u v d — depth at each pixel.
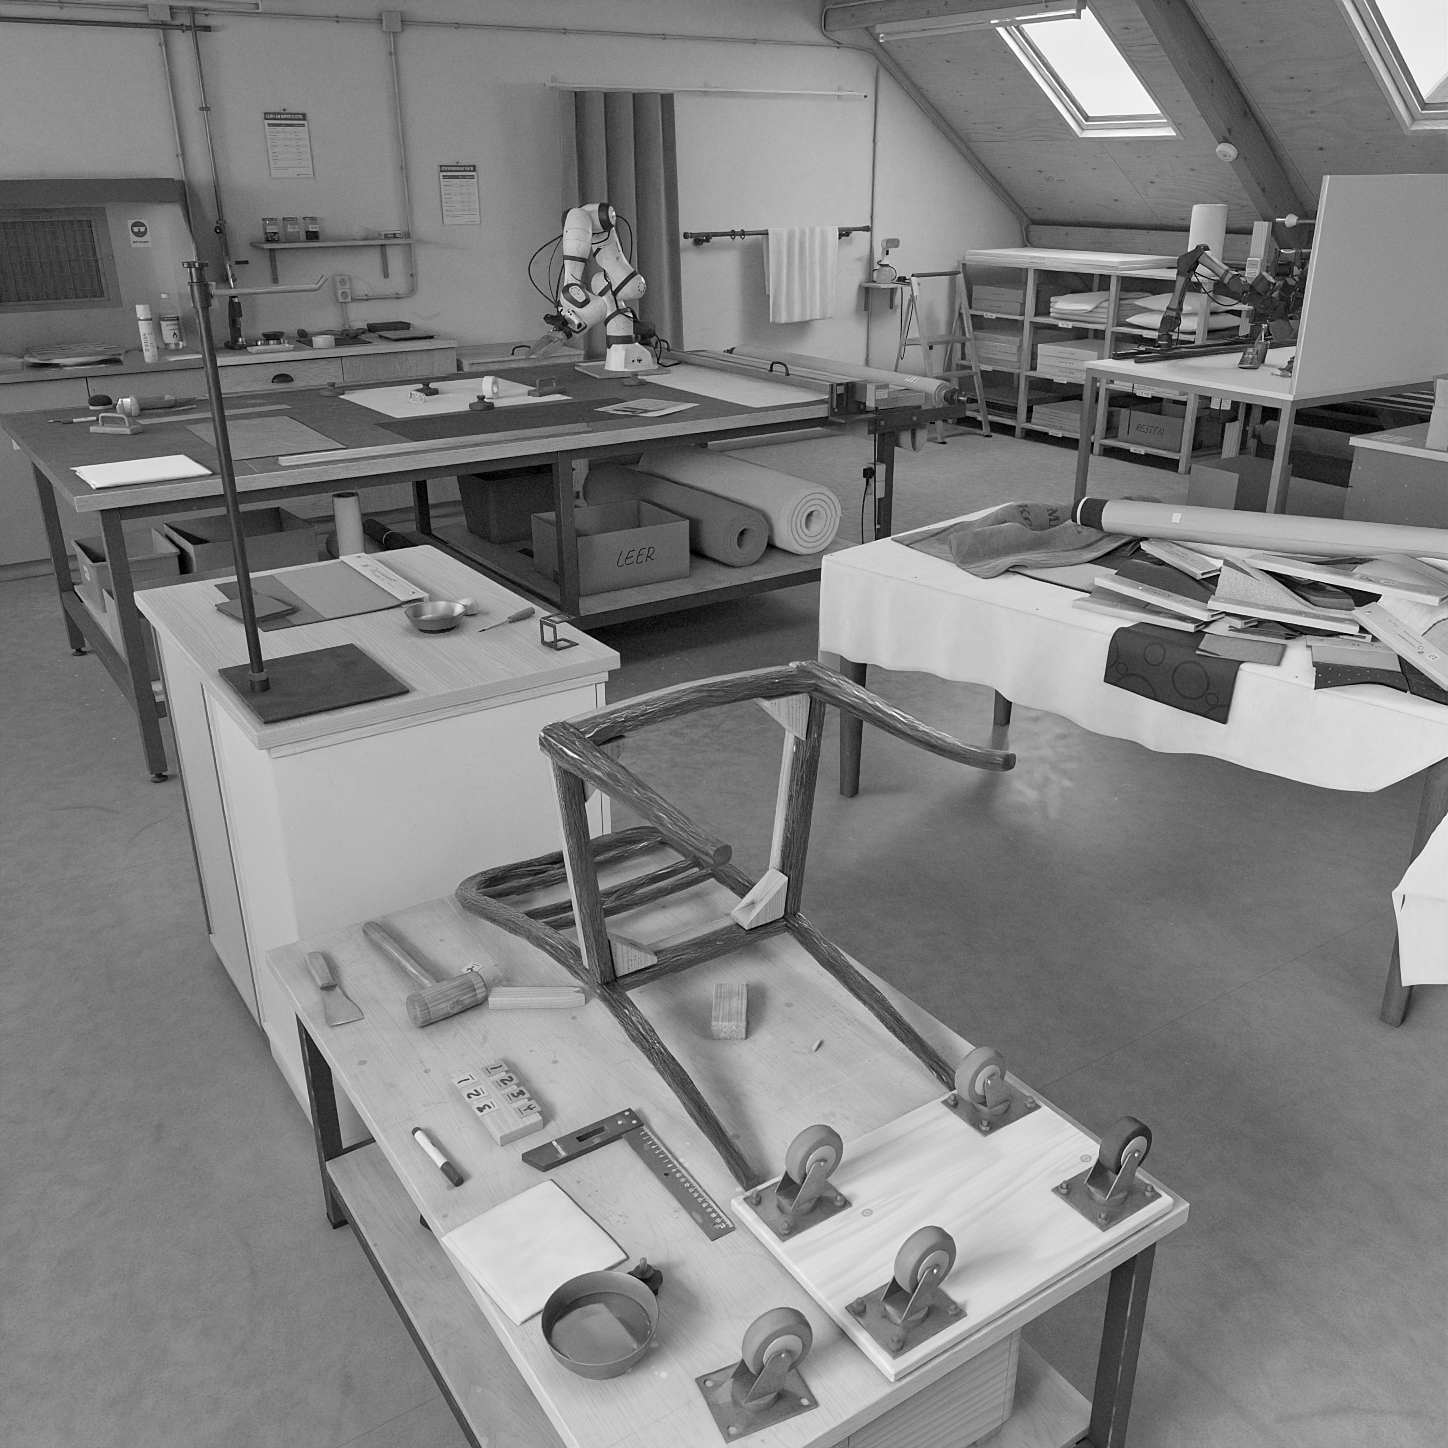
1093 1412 1.755
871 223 8.604
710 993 2.010
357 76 6.592
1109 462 8.157
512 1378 1.847
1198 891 3.365
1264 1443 1.917
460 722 2.256
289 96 6.450
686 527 4.908
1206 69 6.593
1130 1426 1.943
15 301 6.003
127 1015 2.894
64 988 2.990
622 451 4.508
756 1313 1.451
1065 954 3.100
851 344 8.828
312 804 2.152
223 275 6.527
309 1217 2.336
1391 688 2.691
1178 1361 2.048
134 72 6.059
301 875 2.182
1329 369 5.058
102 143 6.079
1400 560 2.812
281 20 6.325
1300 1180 2.410
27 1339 2.096
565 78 7.178
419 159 6.888
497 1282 1.486
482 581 2.794
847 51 8.095
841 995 2.004
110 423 4.526
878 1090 1.798
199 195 6.370
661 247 7.627
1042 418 8.725
